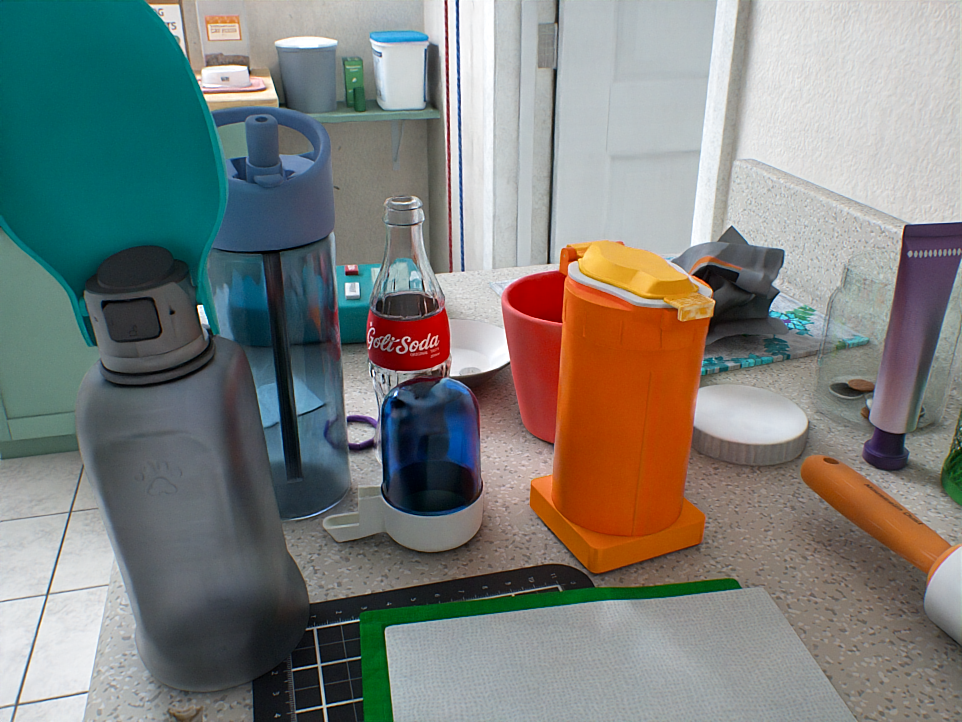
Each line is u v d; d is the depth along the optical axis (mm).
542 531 508
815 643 427
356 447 588
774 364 710
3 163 328
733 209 946
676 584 465
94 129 350
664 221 2045
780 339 744
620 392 440
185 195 361
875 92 748
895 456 564
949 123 672
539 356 559
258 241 439
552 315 635
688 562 483
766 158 917
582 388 451
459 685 396
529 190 1974
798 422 590
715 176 995
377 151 2652
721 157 982
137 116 349
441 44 2348
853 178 787
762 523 515
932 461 577
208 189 353
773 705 390
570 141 1912
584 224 2002
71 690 1580
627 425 446
